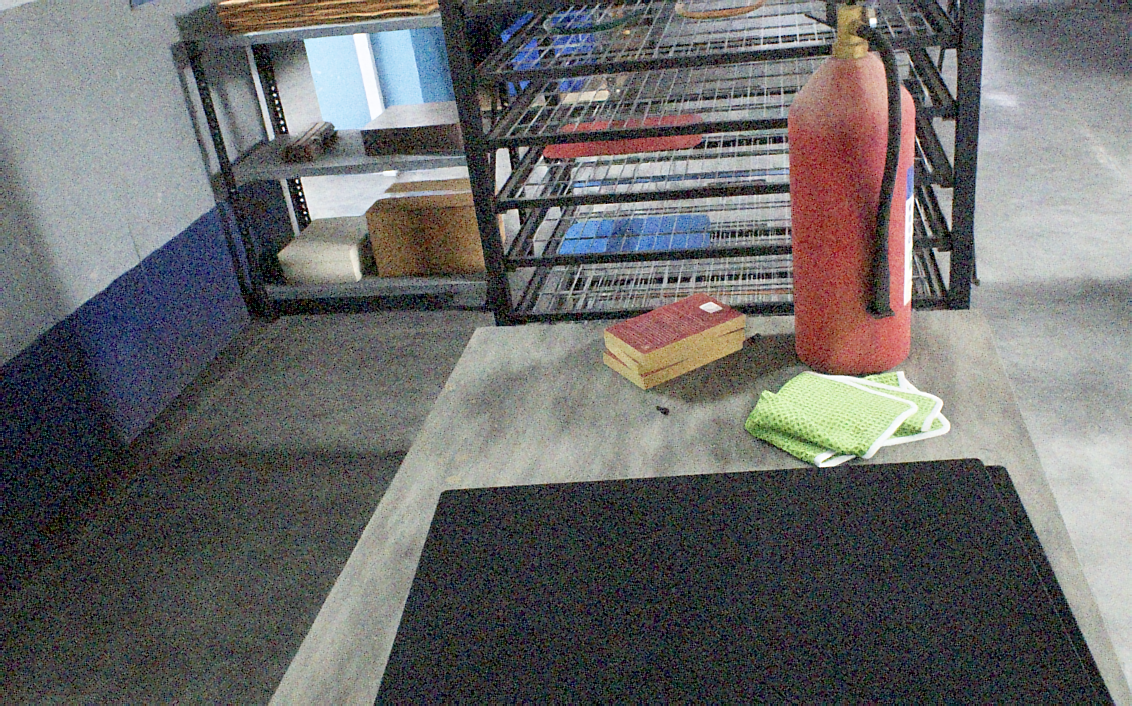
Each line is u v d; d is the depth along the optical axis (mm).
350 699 993
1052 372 2786
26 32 2686
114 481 2873
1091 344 2892
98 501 2791
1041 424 2577
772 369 1457
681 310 1535
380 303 3753
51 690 2158
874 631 599
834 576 644
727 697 569
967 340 1464
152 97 3210
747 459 1268
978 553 647
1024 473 1177
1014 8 6856
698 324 1487
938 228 1656
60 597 2435
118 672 2182
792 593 635
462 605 662
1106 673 911
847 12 1255
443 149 3389
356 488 2694
